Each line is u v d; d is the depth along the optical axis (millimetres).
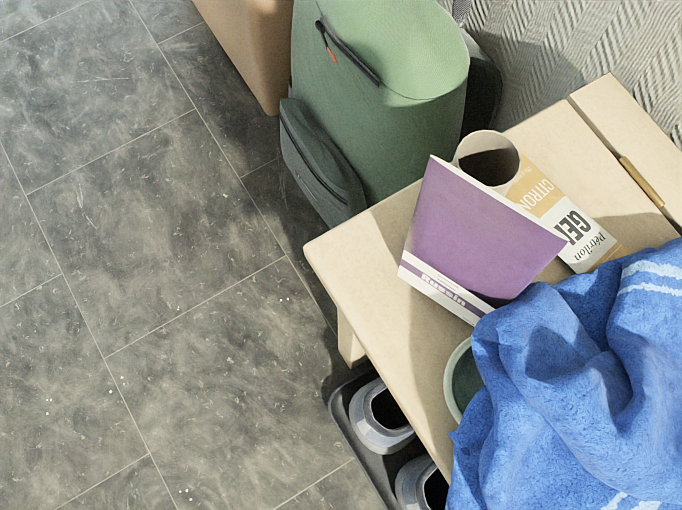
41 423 879
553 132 516
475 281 397
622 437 334
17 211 988
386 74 605
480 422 394
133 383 899
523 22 633
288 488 852
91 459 863
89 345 917
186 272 956
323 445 872
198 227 981
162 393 894
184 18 1116
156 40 1100
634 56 523
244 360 911
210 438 874
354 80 655
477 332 395
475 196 334
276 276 954
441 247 394
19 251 965
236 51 999
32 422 879
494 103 742
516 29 649
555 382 343
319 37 678
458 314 449
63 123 1043
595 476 352
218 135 1036
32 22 1113
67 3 1127
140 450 867
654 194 493
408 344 456
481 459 375
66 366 906
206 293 945
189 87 1067
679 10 460
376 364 453
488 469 359
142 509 842
